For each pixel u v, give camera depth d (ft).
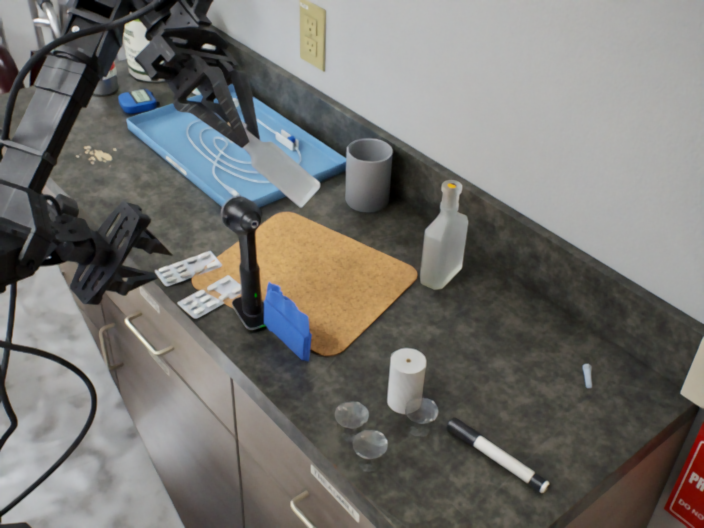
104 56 2.685
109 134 5.184
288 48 5.109
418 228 4.519
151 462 3.491
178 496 5.434
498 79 3.867
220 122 2.616
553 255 3.948
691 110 3.164
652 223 3.509
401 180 4.640
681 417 3.571
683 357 3.581
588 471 3.299
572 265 3.877
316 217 4.569
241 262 3.712
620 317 3.772
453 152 4.307
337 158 4.970
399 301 4.052
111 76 5.520
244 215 3.510
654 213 3.481
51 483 3.396
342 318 3.931
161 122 5.298
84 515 3.285
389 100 4.547
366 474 3.256
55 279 4.379
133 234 3.661
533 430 3.452
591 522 3.478
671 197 3.386
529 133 3.848
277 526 4.143
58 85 2.578
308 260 4.261
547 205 3.938
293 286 4.100
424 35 4.135
